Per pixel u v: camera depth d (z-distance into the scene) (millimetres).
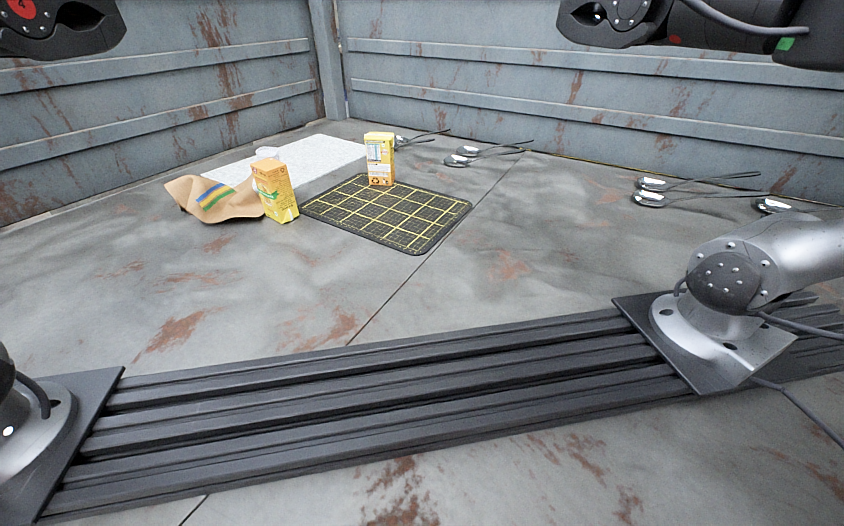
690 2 208
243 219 636
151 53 707
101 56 644
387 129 1079
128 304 459
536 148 910
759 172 653
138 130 725
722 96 673
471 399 318
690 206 679
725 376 329
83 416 298
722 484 289
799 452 310
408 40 931
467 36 851
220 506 276
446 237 592
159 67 722
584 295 474
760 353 320
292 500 280
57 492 258
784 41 248
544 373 342
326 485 288
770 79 625
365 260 537
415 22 896
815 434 323
